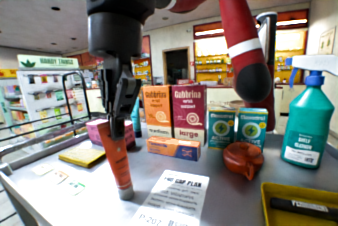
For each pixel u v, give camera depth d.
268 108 0.597
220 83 4.137
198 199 0.233
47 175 0.307
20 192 0.222
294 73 0.279
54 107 1.943
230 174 0.292
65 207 0.221
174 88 0.410
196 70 4.522
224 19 0.418
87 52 6.570
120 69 0.167
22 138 2.126
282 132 2.578
